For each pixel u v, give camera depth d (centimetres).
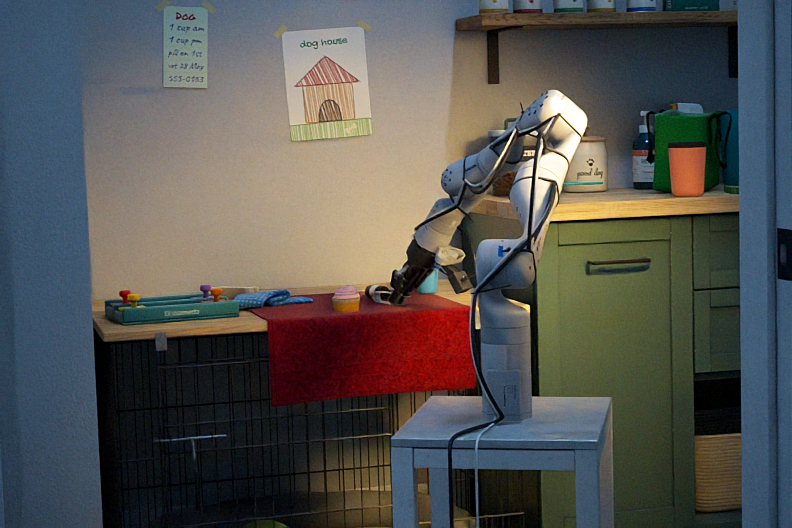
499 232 383.1
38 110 304.9
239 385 400.0
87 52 382.7
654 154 401.3
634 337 369.4
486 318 284.8
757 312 187.9
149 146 388.7
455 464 271.6
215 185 394.0
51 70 305.0
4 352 307.1
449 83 408.3
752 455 193.6
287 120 397.5
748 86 189.5
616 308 367.6
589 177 403.2
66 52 305.4
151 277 391.6
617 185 423.6
